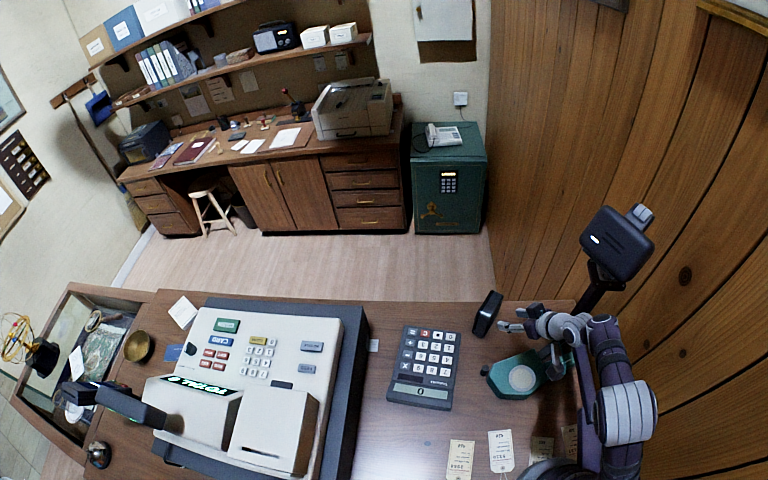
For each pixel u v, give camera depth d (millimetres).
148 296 937
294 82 1898
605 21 457
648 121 402
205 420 442
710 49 222
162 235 2614
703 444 236
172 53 1538
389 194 1890
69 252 1739
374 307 813
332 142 1691
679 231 352
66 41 1413
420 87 1853
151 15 1308
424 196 1893
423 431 593
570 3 579
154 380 491
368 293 1920
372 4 1483
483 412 599
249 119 2101
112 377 733
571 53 650
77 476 1165
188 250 2413
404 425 607
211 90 1948
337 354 595
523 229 1255
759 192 193
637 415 195
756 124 182
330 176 1835
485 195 2175
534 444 531
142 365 758
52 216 1580
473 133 1843
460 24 1440
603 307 593
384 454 570
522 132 1187
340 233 2292
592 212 651
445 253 2044
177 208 2219
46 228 1531
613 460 215
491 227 1975
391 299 1870
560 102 775
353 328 653
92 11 1375
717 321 261
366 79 1748
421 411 622
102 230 2063
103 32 1343
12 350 1180
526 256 1214
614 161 535
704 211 294
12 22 913
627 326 490
